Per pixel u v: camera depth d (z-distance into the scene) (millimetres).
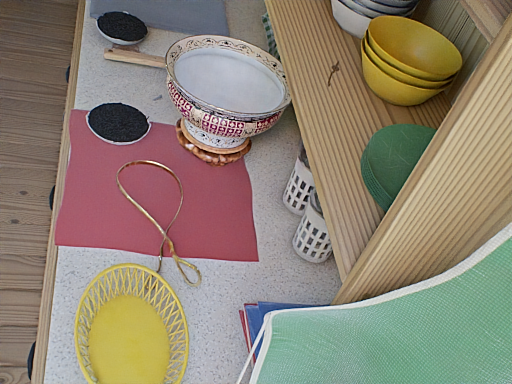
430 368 609
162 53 1664
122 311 1076
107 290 1101
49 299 1057
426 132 844
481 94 481
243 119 1261
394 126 829
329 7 1110
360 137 855
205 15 1852
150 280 1097
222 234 1270
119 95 1490
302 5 1085
